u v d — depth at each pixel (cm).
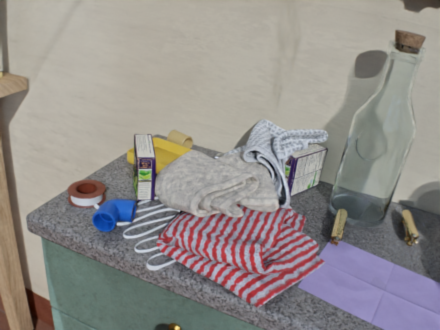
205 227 48.1
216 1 66.9
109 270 53.0
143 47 75.5
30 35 84.8
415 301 46.3
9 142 100.7
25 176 103.3
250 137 64.1
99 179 62.7
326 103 66.6
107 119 85.5
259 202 53.3
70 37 81.0
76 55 82.1
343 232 54.5
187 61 73.2
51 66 85.8
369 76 62.4
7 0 83.6
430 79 59.0
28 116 94.4
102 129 87.2
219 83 72.5
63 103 88.5
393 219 62.7
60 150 94.6
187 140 76.3
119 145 87.1
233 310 44.4
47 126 93.2
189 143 76.1
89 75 82.8
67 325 62.8
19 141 99.0
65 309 61.0
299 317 42.6
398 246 56.3
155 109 79.9
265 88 69.6
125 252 48.4
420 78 59.5
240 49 68.6
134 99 80.9
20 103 93.8
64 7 78.7
